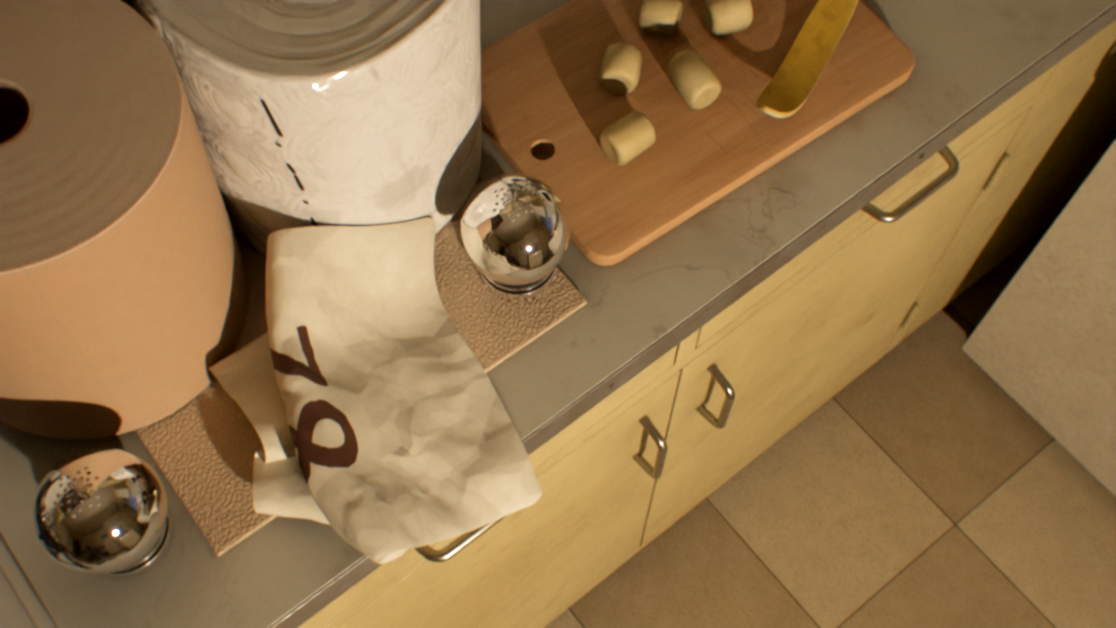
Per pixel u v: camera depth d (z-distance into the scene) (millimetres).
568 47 872
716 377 1066
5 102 623
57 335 619
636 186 819
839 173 843
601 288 799
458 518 714
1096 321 1377
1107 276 1318
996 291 1807
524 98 851
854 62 869
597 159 828
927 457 1687
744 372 1176
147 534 661
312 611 724
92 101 607
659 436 1041
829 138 856
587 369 773
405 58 636
